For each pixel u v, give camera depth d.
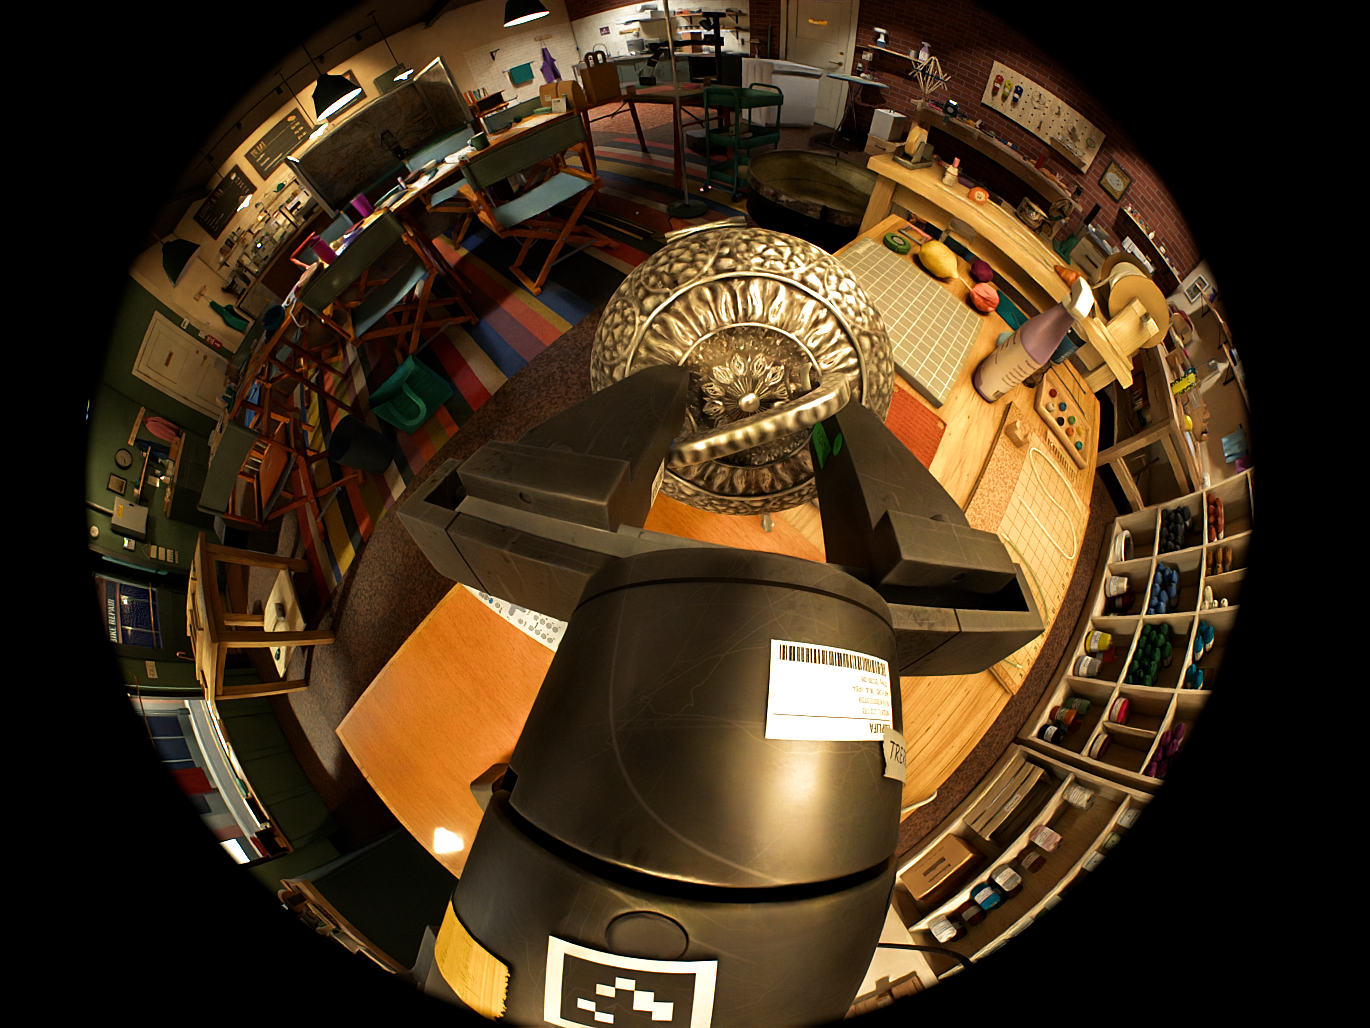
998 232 0.382
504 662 0.370
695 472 0.169
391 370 1.546
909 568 0.050
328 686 1.044
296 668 1.079
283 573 1.071
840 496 0.086
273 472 0.882
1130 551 0.638
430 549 0.066
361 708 0.353
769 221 1.152
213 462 0.520
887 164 0.463
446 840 0.269
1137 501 0.656
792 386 0.137
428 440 1.357
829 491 0.096
